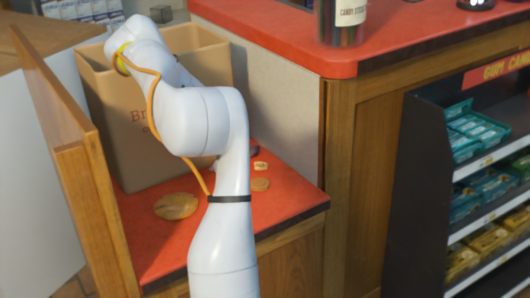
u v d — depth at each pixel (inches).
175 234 37.69
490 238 50.15
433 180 41.87
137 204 41.11
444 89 44.18
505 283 55.13
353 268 49.73
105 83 36.64
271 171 44.55
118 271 33.28
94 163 27.73
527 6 44.98
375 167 44.29
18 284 59.70
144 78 27.98
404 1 47.88
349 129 39.67
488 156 42.15
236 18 45.25
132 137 39.94
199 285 24.22
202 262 24.08
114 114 38.12
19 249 58.69
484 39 44.59
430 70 42.20
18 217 57.56
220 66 41.58
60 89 31.91
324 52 36.87
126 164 40.64
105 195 29.01
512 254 51.03
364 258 50.06
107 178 28.59
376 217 47.97
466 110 46.18
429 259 45.65
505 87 49.87
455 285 46.40
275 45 40.74
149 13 106.75
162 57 29.13
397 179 45.76
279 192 41.78
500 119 47.53
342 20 35.78
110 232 30.95
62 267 65.59
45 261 62.72
